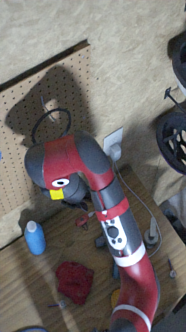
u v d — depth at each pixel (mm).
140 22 1176
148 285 1076
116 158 1632
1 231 1583
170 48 1376
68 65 1082
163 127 1691
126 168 1856
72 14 992
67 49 1071
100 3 1023
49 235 1710
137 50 1267
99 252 1678
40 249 1636
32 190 1450
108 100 1373
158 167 2147
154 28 1239
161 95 1582
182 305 2409
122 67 1284
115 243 1041
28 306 1579
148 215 1753
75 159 974
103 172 983
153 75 1436
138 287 1065
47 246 1688
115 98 1391
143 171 2055
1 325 1547
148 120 1670
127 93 1416
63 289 1583
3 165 1230
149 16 1182
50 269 1645
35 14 923
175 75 1317
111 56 1208
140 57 1305
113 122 1503
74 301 1573
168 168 2258
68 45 1062
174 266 1654
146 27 1211
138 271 1071
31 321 1555
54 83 1100
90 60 1124
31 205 1579
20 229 1672
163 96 1598
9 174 1286
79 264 1646
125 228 1030
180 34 1352
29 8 901
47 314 1567
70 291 1575
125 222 1028
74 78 1138
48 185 1053
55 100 1157
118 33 1151
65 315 1565
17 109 1084
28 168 1013
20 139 1188
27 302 1586
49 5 929
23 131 1170
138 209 1766
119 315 1008
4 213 1446
